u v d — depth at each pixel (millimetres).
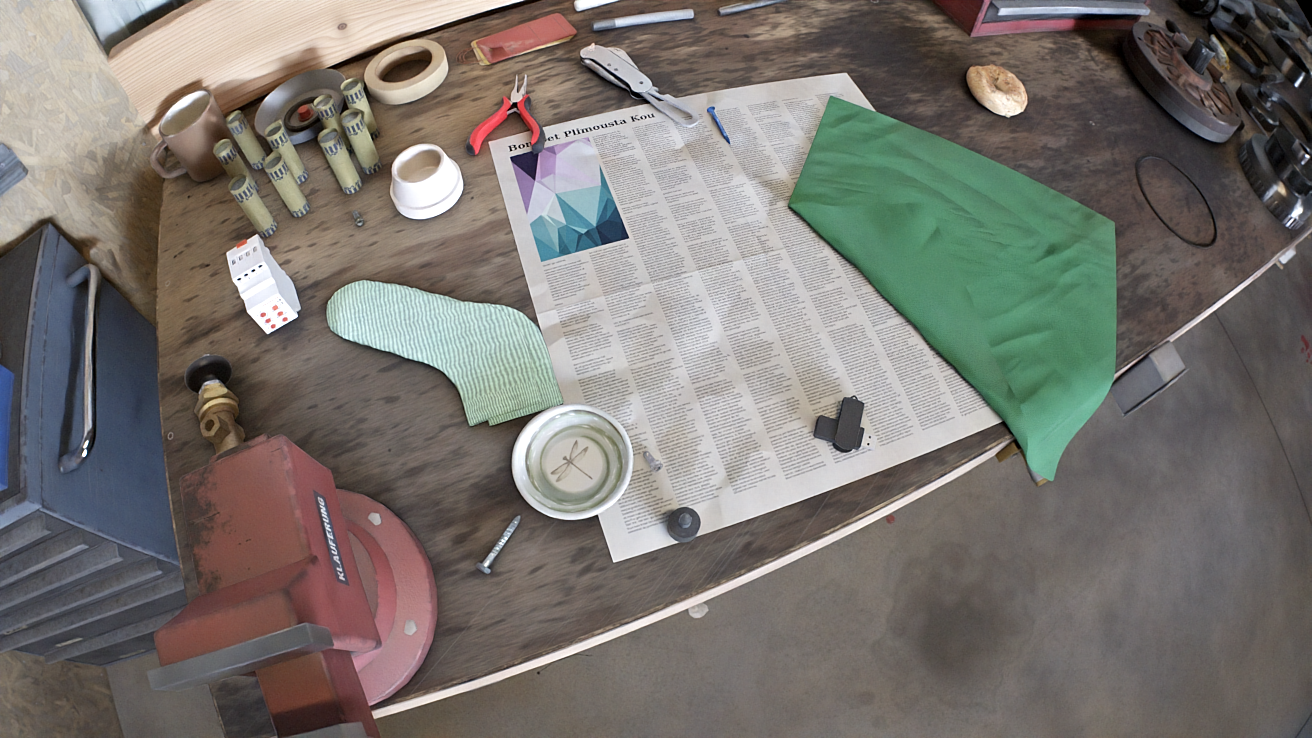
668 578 523
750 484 553
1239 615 1299
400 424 573
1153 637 1306
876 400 583
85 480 641
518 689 1313
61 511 566
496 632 503
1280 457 1495
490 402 573
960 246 653
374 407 579
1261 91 799
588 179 681
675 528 518
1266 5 1114
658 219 660
